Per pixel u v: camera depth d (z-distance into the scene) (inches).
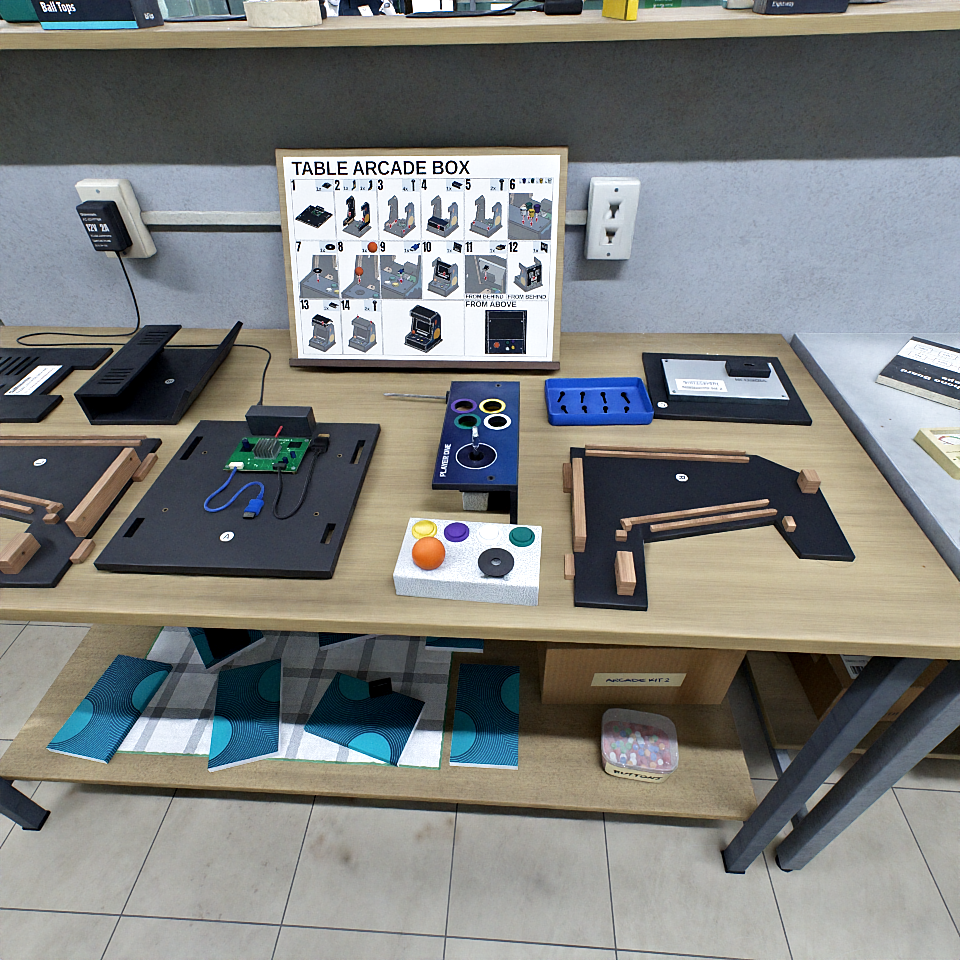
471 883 42.81
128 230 37.50
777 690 47.11
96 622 24.28
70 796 48.10
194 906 42.18
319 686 47.29
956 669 26.17
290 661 49.08
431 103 33.07
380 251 35.48
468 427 28.37
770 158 33.85
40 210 38.47
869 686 26.27
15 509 27.77
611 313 40.66
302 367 38.47
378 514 27.66
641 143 33.73
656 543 25.87
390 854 44.33
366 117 33.72
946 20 25.71
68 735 44.08
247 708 45.35
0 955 40.43
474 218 34.65
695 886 42.42
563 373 37.20
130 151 35.74
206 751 43.51
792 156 33.73
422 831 45.46
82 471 30.05
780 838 44.65
